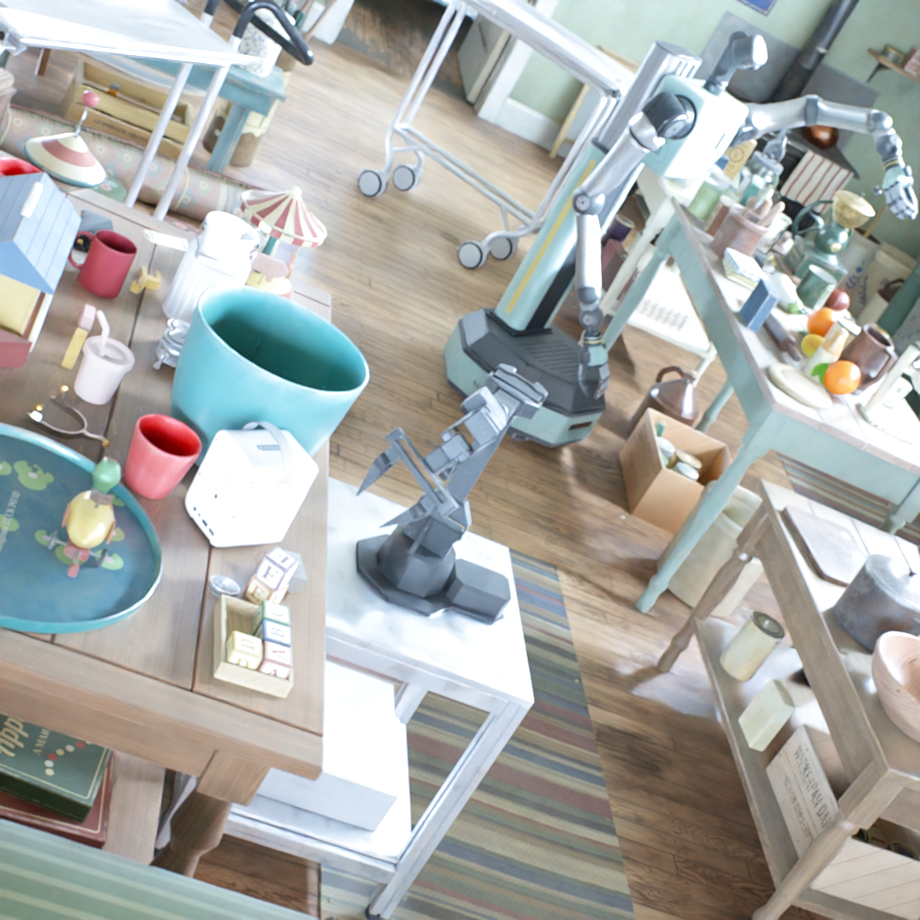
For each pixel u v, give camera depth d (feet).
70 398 8.143
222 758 6.849
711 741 13.473
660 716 13.400
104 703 6.435
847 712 11.148
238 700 6.811
